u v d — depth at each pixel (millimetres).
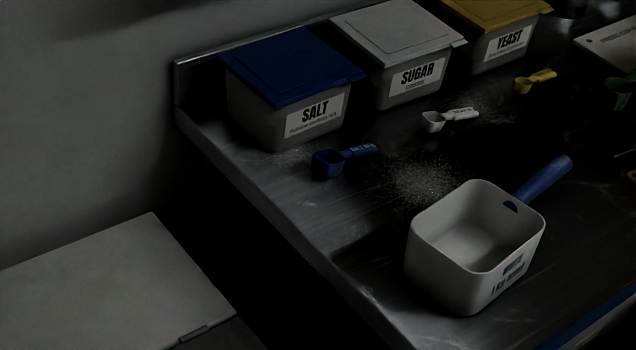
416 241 1201
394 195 1395
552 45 1790
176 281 1470
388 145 1489
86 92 1398
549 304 1252
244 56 1433
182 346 1691
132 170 1564
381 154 1469
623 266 1325
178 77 1471
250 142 1458
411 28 1552
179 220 1724
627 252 1350
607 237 1371
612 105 1623
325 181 1403
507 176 1459
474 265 1290
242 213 1836
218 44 1512
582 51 1785
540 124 1579
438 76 1589
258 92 1370
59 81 1353
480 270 1283
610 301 1902
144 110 1497
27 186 1437
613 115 1624
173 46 1452
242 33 1531
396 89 1537
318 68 1428
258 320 1989
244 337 1425
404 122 1543
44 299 1413
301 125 1430
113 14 1342
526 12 1640
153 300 1434
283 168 1417
